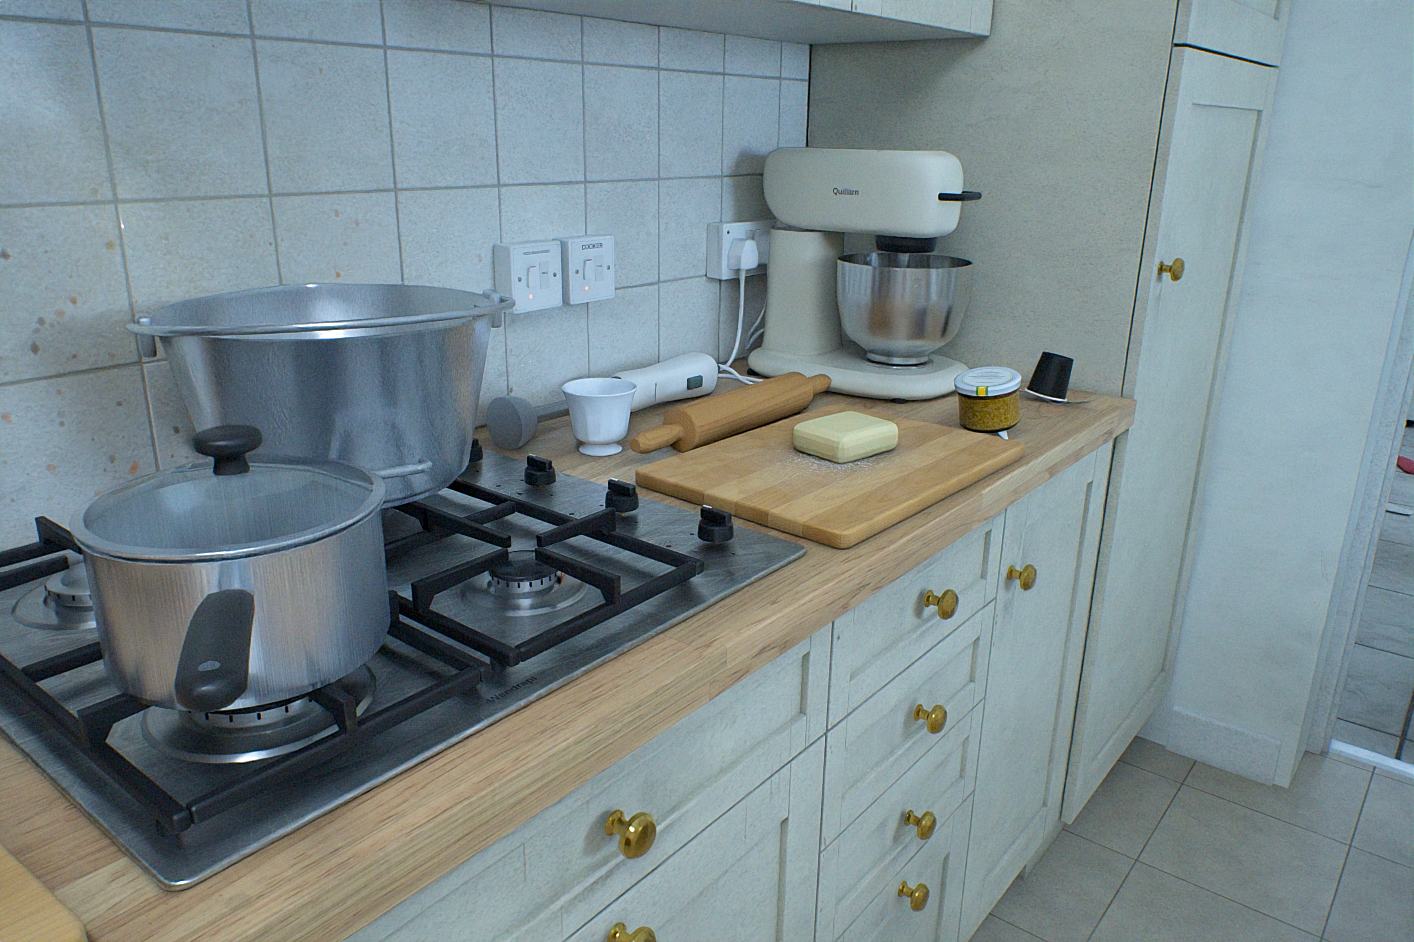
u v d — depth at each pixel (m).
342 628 0.628
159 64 0.948
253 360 0.817
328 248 1.119
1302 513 1.994
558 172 1.353
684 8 1.230
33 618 0.791
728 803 0.887
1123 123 1.454
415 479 0.917
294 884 0.533
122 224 0.952
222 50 0.989
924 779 1.263
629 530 0.990
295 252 1.090
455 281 1.260
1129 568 1.759
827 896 1.089
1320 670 2.155
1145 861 1.914
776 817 0.962
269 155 1.046
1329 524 1.969
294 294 1.071
